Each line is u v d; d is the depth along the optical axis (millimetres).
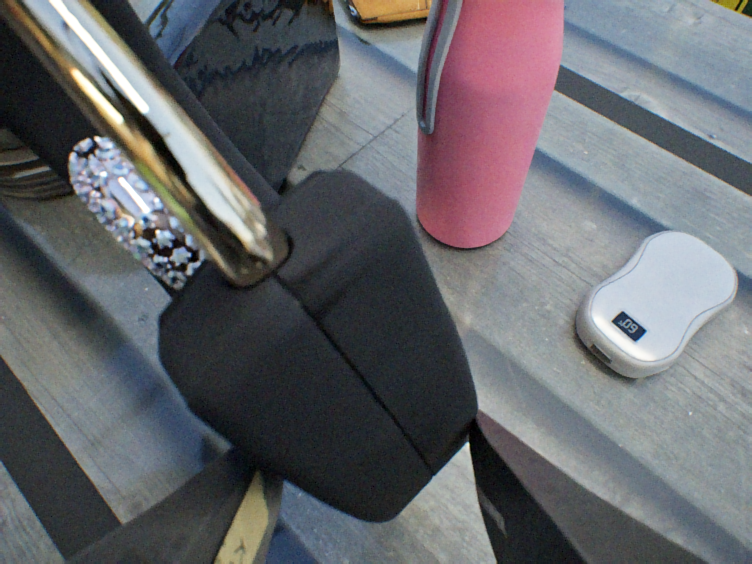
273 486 106
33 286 359
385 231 65
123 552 71
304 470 77
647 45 469
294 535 280
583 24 485
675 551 70
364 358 73
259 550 100
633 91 441
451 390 95
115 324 344
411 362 81
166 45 241
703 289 319
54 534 283
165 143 52
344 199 68
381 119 430
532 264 360
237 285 64
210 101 272
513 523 93
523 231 373
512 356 328
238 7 279
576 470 294
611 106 432
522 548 89
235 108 298
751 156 404
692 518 281
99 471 298
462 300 347
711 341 330
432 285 76
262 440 68
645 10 494
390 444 90
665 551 70
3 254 372
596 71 454
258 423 66
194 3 256
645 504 285
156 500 290
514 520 92
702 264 327
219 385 62
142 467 299
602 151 409
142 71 52
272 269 63
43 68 108
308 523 283
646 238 342
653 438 302
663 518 281
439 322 81
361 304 67
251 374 62
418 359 82
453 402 99
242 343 61
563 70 455
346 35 484
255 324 60
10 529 284
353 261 63
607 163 403
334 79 455
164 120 52
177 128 53
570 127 422
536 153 409
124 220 90
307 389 68
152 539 73
